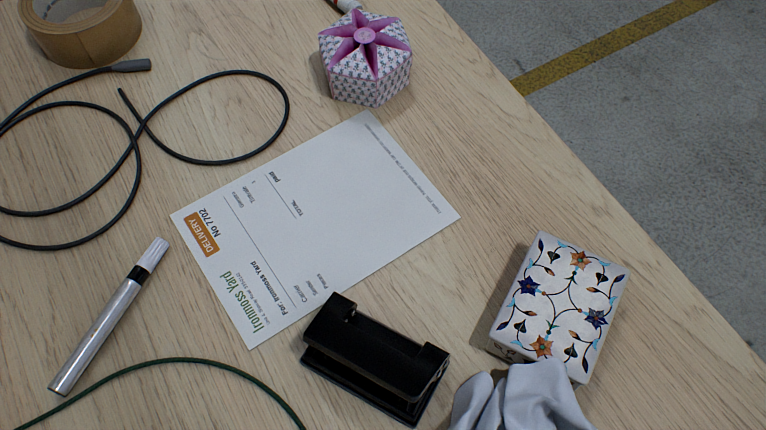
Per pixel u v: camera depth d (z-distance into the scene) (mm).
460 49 641
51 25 596
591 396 466
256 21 664
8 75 628
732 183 1594
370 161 572
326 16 667
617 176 1607
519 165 570
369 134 587
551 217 542
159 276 517
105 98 613
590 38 1849
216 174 567
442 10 670
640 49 1825
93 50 613
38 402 467
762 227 1530
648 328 492
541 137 585
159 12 671
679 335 489
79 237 536
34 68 633
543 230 536
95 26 596
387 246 528
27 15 603
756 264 1481
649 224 1536
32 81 624
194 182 563
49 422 460
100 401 467
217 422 459
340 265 520
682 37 1848
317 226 538
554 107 1721
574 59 1806
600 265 480
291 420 459
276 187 558
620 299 467
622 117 1702
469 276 515
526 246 528
